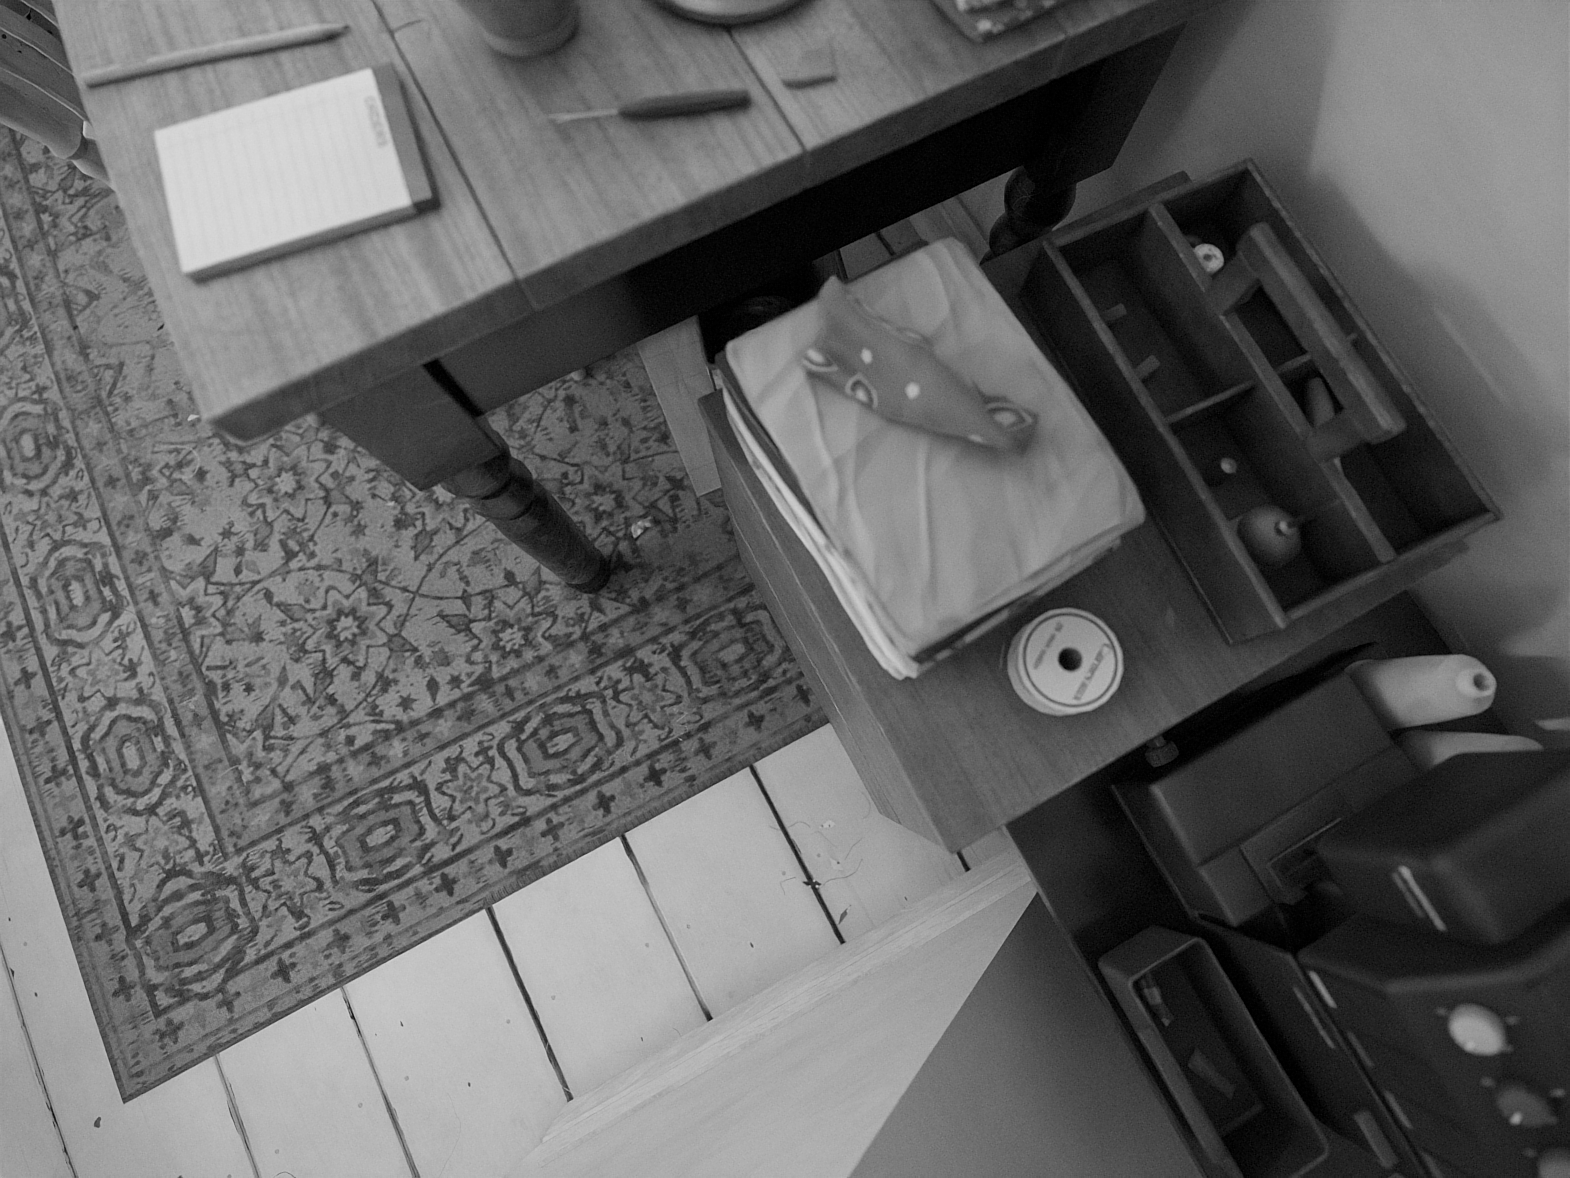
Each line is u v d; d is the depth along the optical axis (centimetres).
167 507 115.6
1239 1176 54.0
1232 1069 62.0
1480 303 57.0
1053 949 84.0
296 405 44.6
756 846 106.3
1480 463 62.8
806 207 59.9
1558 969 37.7
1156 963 57.0
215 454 117.6
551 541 88.0
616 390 120.8
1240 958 57.2
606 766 107.9
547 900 104.3
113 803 105.9
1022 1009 74.4
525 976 102.1
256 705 109.2
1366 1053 47.4
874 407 49.4
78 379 120.2
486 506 75.6
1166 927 64.6
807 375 50.6
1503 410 59.1
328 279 44.3
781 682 110.9
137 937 102.1
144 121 46.6
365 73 46.5
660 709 109.8
